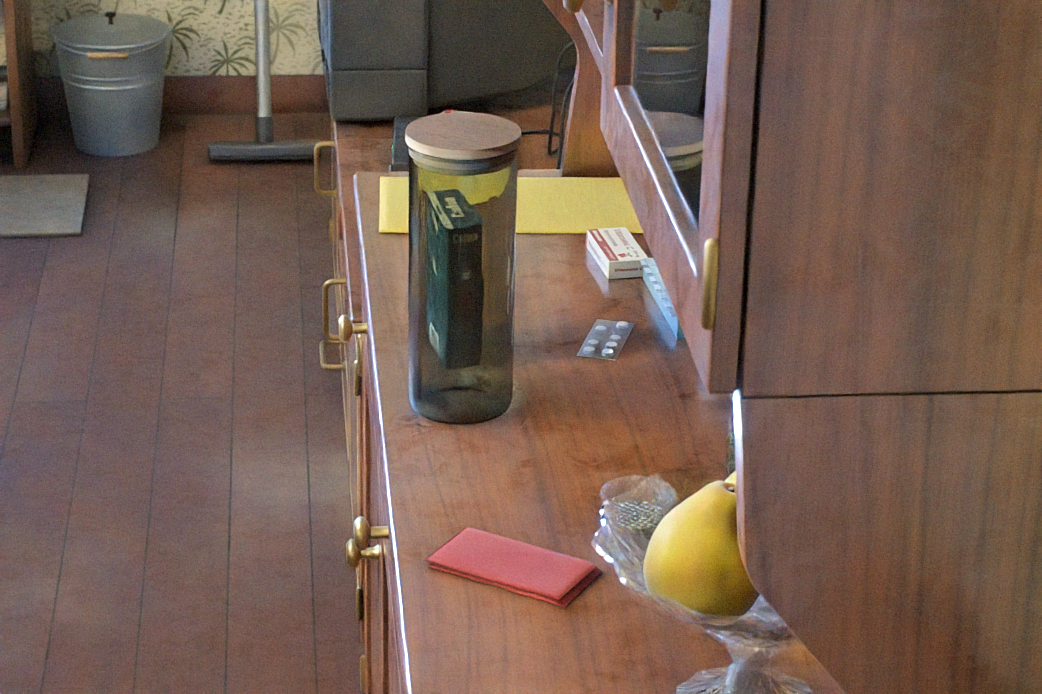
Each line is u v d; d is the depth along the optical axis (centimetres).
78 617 353.8
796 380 138.1
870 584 144.3
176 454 403.9
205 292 469.3
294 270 480.9
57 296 465.9
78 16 558.2
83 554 371.4
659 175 156.5
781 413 138.9
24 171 531.1
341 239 403.9
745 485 140.6
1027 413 140.6
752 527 141.9
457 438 218.3
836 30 129.6
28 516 382.5
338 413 420.0
